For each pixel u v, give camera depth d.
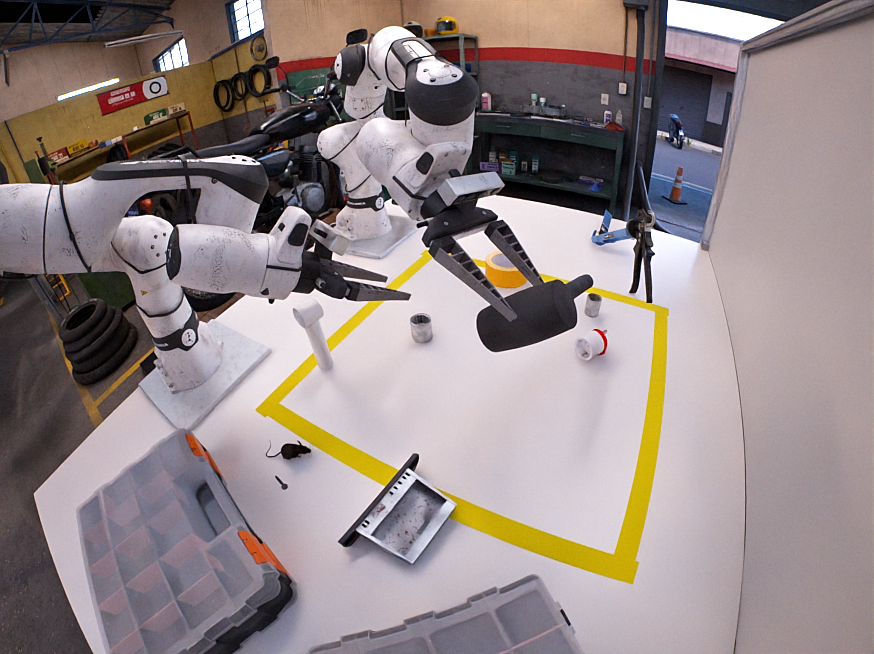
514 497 0.505
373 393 0.677
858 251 0.263
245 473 0.544
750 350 0.589
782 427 0.391
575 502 0.487
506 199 1.413
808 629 0.178
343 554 0.445
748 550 0.356
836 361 0.291
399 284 0.953
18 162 2.474
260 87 4.609
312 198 1.984
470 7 2.790
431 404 0.651
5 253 0.195
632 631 0.325
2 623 0.600
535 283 0.470
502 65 3.140
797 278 0.427
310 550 0.447
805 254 0.403
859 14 0.186
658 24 2.113
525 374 0.692
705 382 0.632
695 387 0.626
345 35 2.630
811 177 0.379
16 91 3.206
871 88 0.204
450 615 0.308
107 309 1.932
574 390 0.653
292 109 1.633
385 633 0.304
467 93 0.402
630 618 0.339
